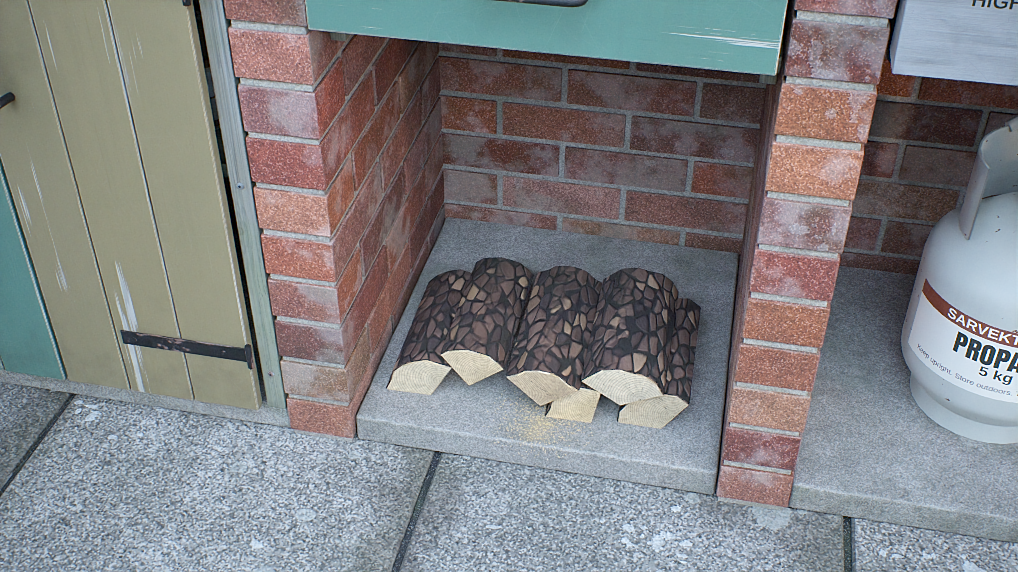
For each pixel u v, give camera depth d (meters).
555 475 1.731
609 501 1.691
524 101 2.007
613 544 1.628
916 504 1.623
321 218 1.527
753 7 1.211
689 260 2.071
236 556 1.610
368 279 1.740
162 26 1.378
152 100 1.446
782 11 1.207
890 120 1.881
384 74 1.685
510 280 1.871
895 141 1.906
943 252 1.619
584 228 2.135
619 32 1.260
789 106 1.291
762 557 1.611
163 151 1.490
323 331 1.649
